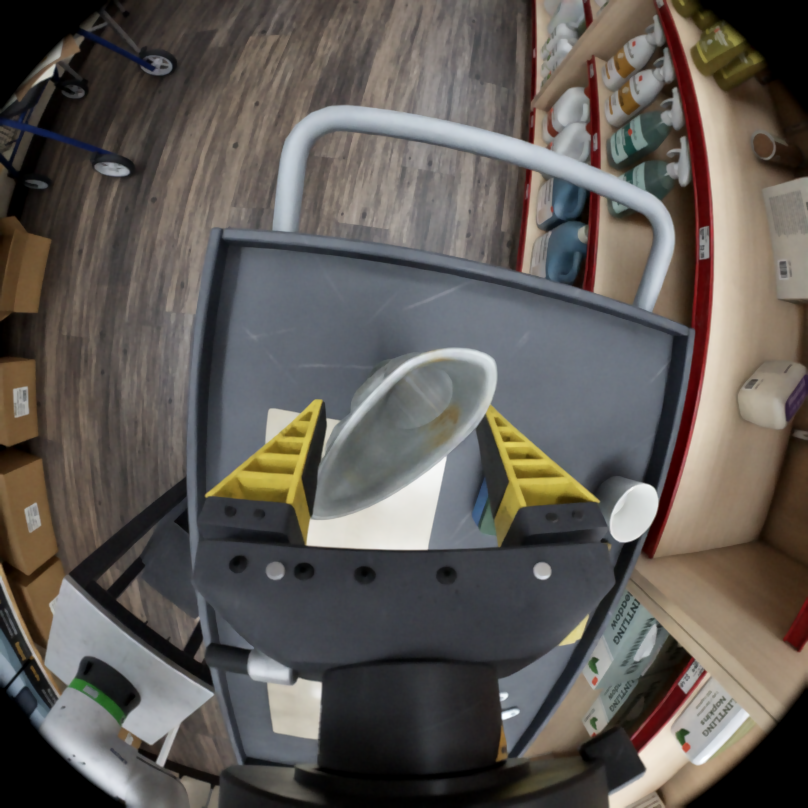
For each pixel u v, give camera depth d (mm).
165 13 813
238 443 321
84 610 414
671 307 739
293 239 276
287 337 311
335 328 314
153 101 926
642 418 355
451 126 251
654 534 447
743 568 383
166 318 1086
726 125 347
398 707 64
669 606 330
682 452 425
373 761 53
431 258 288
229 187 1039
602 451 356
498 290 321
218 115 981
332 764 56
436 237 1132
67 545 1164
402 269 311
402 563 100
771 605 273
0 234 818
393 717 62
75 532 1160
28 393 1005
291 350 313
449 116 1063
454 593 93
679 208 703
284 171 267
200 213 1042
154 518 725
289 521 116
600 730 509
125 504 1166
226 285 299
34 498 1029
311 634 80
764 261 388
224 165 1022
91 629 421
